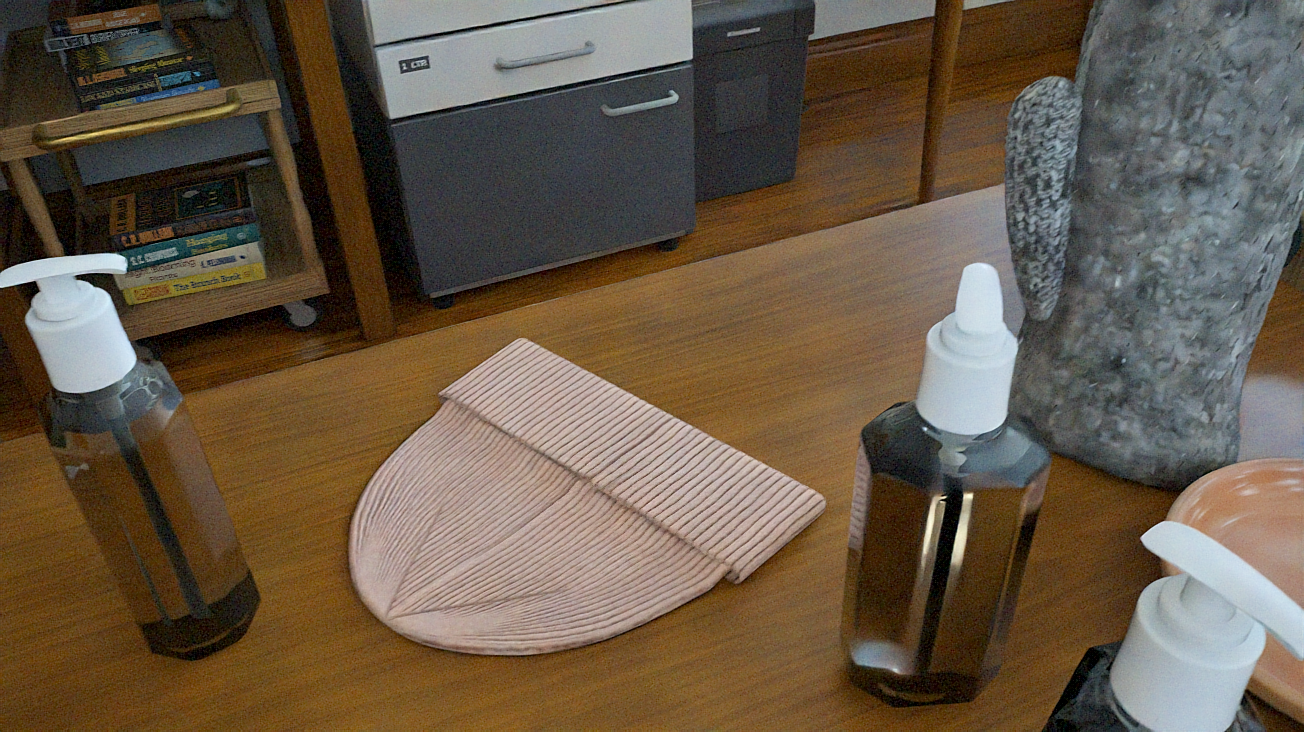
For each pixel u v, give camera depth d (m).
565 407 0.590
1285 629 0.240
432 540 0.523
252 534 0.540
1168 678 0.261
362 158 2.371
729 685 0.458
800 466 0.565
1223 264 0.465
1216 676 0.254
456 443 0.580
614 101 1.943
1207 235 0.462
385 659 0.476
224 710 0.457
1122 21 0.442
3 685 0.472
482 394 0.603
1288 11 0.405
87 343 0.392
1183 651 0.256
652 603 0.486
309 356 1.968
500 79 1.836
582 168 1.992
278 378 0.643
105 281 1.981
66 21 1.821
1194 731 0.267
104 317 0.395
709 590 0.500
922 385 0.369
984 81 2.839
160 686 0.468
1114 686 0.281
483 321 0.683
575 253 2.089
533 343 0.641
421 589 0.498
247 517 0.550
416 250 1.951
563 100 1.903
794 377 0.625
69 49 1.731
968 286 0.352
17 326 1.735
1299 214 0.452
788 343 0.652
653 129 2.006
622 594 0.491
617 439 0.567
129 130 1.598
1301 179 0.437
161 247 1.853
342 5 1.960
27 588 0.517
